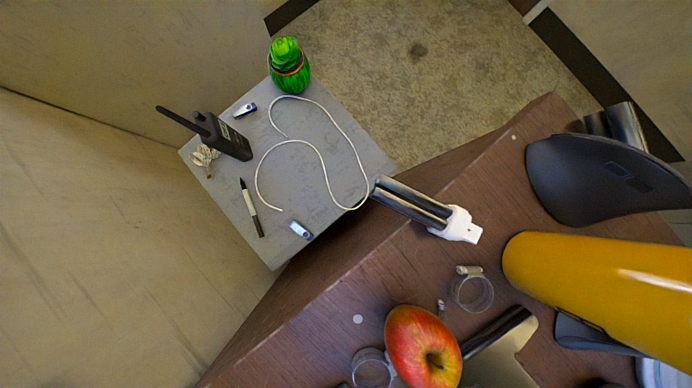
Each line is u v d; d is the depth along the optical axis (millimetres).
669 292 74
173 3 333
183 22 367
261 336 171
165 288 286
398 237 162
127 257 270
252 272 509
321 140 349
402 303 159
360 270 161
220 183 345
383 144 905
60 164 275
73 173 283
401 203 134
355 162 347
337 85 919
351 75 921
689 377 131
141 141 492
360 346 157
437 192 168
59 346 163
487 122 910
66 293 191
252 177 346
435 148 903
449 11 939
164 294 278
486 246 161
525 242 145
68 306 185
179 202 457
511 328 146
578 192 141
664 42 659
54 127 306
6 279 163
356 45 929
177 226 398
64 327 173
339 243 335
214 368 212
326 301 159
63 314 179
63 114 339
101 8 279
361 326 158
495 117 911
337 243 348
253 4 428
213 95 560
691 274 71
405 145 904
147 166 446
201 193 572
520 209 163
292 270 457
